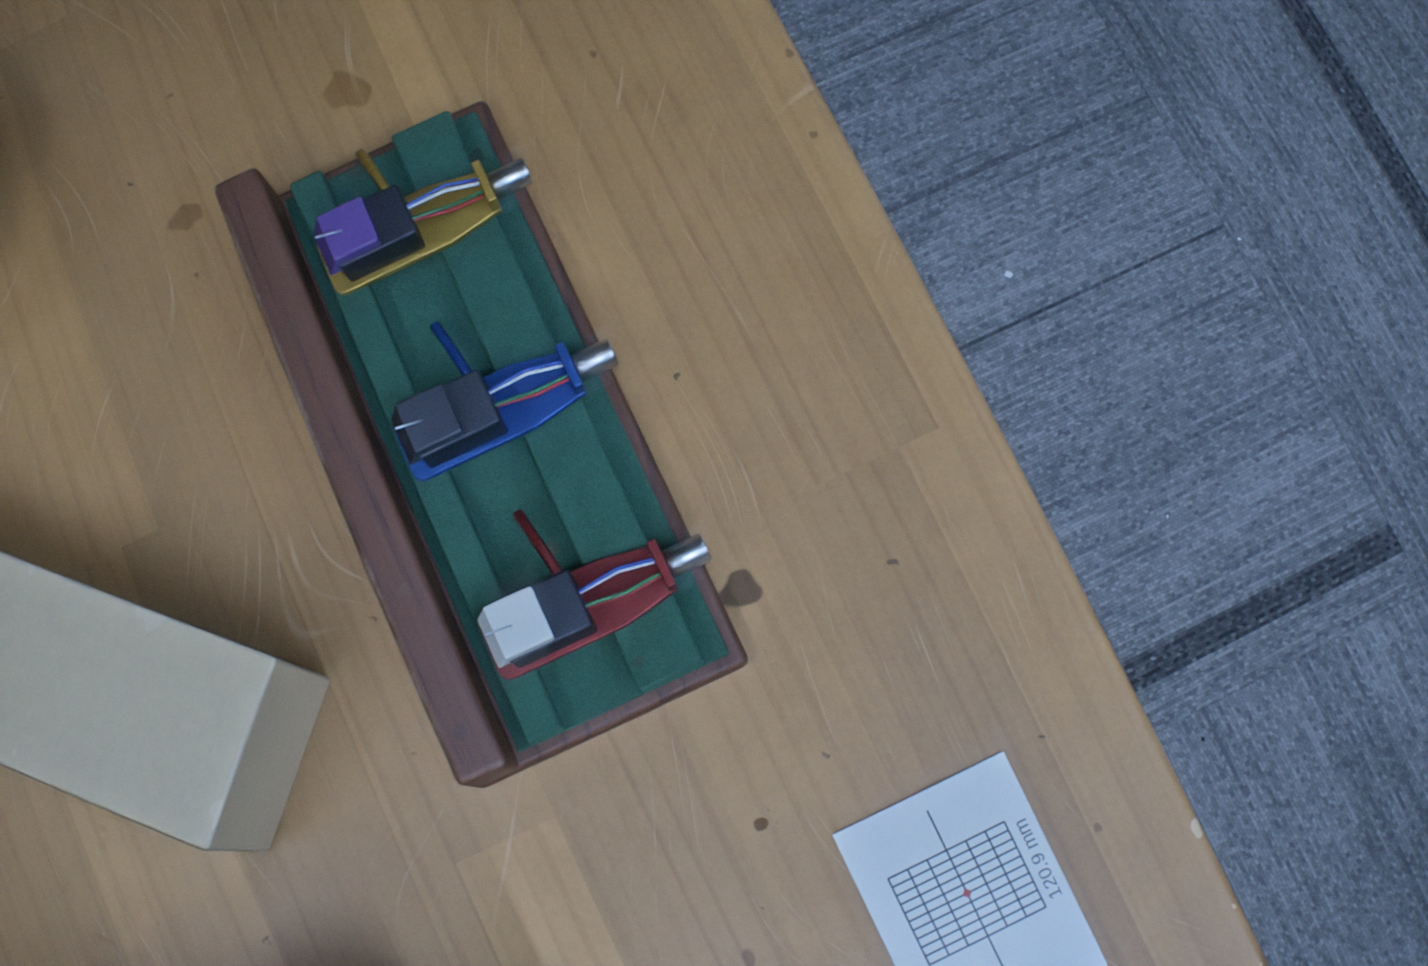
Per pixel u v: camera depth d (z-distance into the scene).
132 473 0.456
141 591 0.449
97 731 0.388
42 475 0.457
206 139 0.478
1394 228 1.356
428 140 0.455
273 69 0.482
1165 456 1.321
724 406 0.453
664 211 0.467
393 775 0.435
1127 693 0.432
